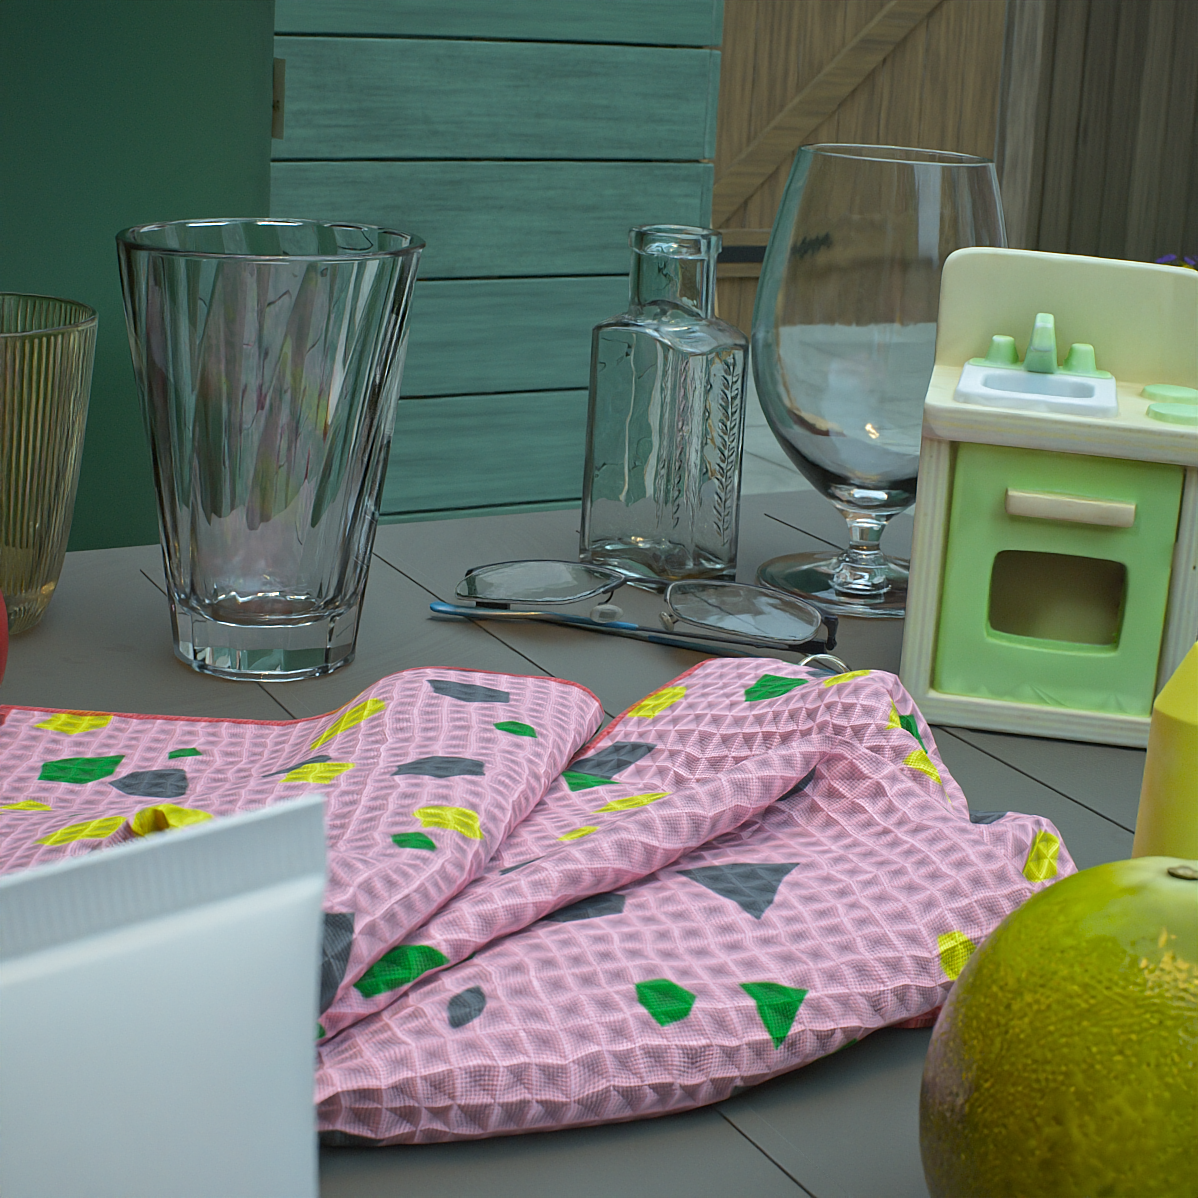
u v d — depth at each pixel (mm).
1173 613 564
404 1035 358
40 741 532
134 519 1364
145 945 157
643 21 2054
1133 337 603
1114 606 576
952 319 614
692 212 2142
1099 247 4849
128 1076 154
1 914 151
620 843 410
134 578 689
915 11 4346
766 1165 361
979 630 579
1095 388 577
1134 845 393
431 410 2059
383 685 535
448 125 1984
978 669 582
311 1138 167
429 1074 350
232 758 530
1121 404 576
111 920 156
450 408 2069
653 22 2060
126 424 1328
